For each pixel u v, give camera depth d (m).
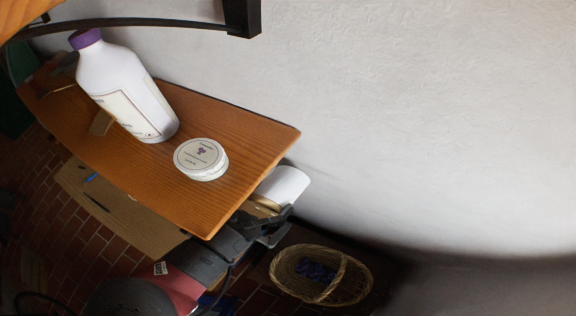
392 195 0.406
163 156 0.306
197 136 0.323
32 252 1.152
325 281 0.941
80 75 0.163
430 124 0.206
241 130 0.331
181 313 0.201
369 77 0.191
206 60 0.273
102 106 0.211
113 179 0.285
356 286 0.892
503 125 0.156
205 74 0.308
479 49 0.112
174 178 0.291
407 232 0.588
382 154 0.299
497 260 0.466
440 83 0.158
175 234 0.669
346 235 1.112
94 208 0.684
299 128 0.339
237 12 0.154
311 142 0.363
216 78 0.306
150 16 0.218
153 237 0.658
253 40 0.207
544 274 0.320
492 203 0.264
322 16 0.149
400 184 0.352
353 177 0.413
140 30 0.256
